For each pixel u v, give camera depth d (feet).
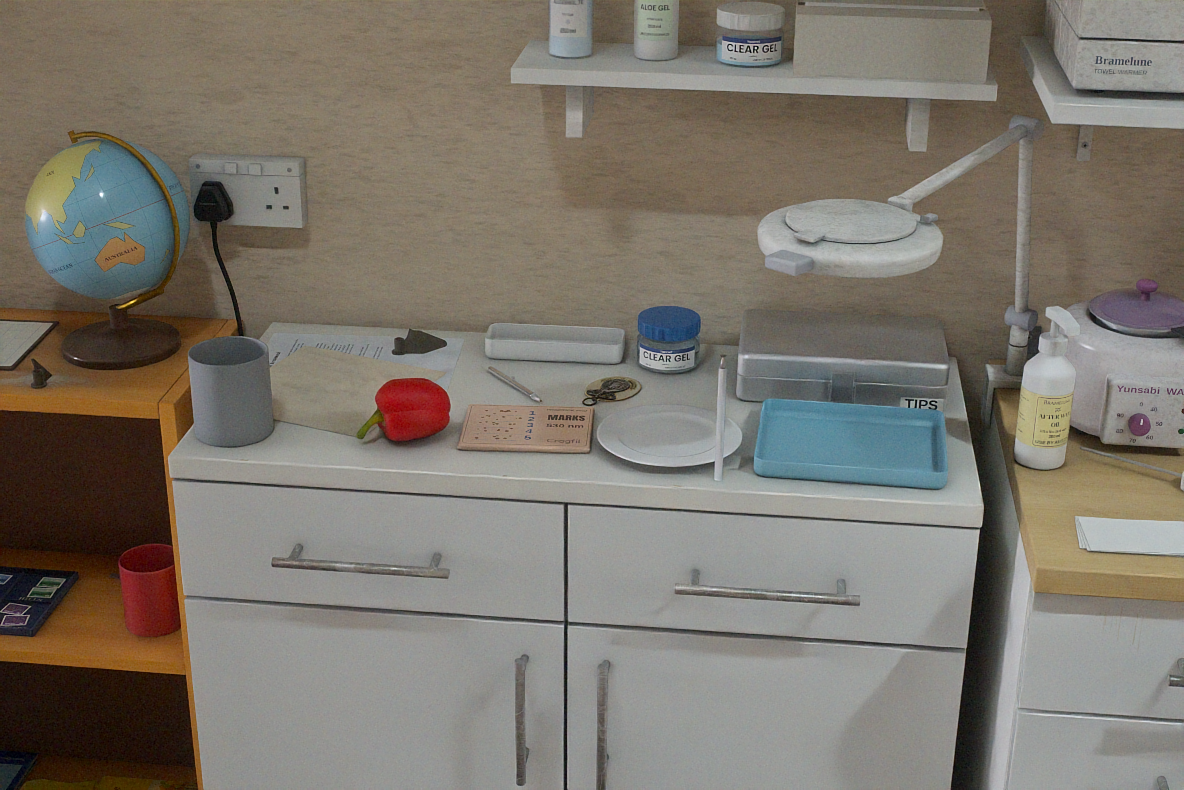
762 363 6.843
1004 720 6.270
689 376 7.156
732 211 7.309
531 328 7.424
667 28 6.666
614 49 6.903
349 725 6.836
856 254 5.595
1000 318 7.358
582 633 6.541
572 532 6.373
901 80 6.473
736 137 7.180
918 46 6.425
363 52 7.222
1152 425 6.433
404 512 6.422
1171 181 7.040
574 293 7.540
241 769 6.986
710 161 7.234
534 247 7.477
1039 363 6.265
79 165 6.897
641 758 6.736
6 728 8.741
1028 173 6.673
